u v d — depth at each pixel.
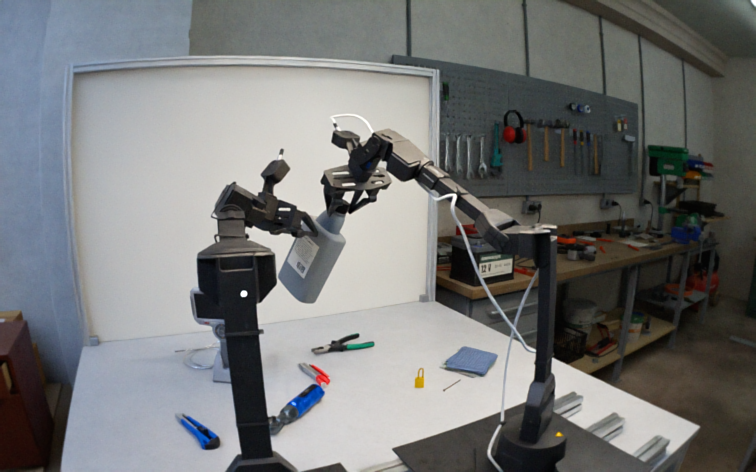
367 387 1.214
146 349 1.378
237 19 1.984
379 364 1.353
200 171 1.468
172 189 1.437
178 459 0.847
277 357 1.387
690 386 2.543
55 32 1.325
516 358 1.365
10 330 1.267
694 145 4.104
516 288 2.052
